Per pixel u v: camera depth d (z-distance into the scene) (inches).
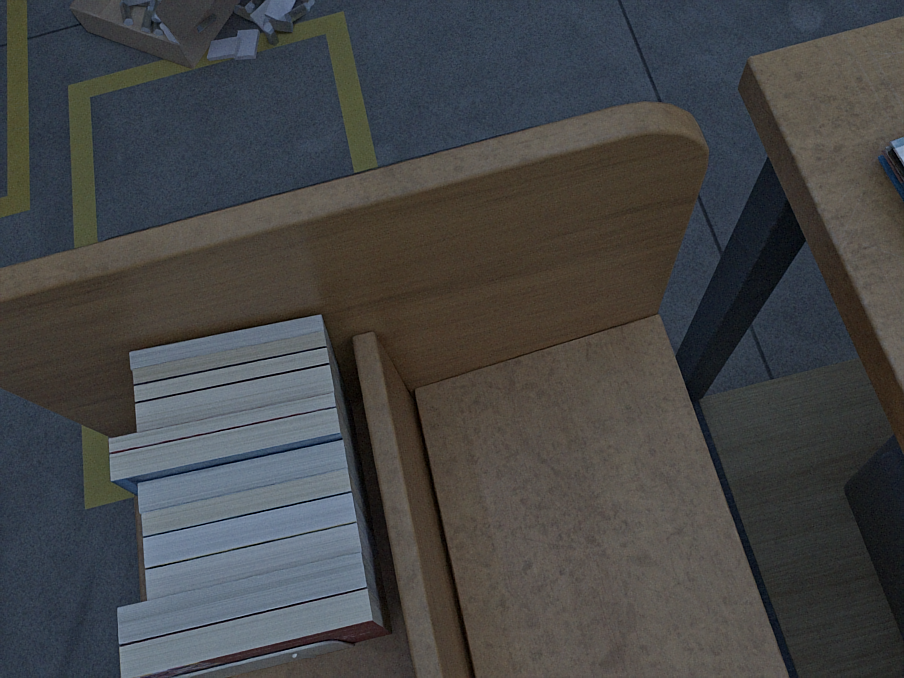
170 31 69.00
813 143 19.65
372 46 65.81
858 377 43.03
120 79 67.76
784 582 39.74
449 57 64.43
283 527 15.46
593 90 61.58
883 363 17.77
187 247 14.22
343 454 16.18
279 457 16.12
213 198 62.14
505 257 17.29
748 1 62.92
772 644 19.31
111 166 64.49
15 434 56.73
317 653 19.85
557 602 20.91
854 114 19.81
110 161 64.69
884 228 18.61
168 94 66.54
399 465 17.94
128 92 67.14
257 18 67.14
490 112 61.98
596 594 20.72
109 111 66.63
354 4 67.72
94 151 65.26
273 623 14.50
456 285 18.03
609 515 21.29
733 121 59.08
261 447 15.80
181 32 63.18
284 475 15.98
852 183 19.13
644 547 20.79
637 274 19.83
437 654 16.39
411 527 17.40
